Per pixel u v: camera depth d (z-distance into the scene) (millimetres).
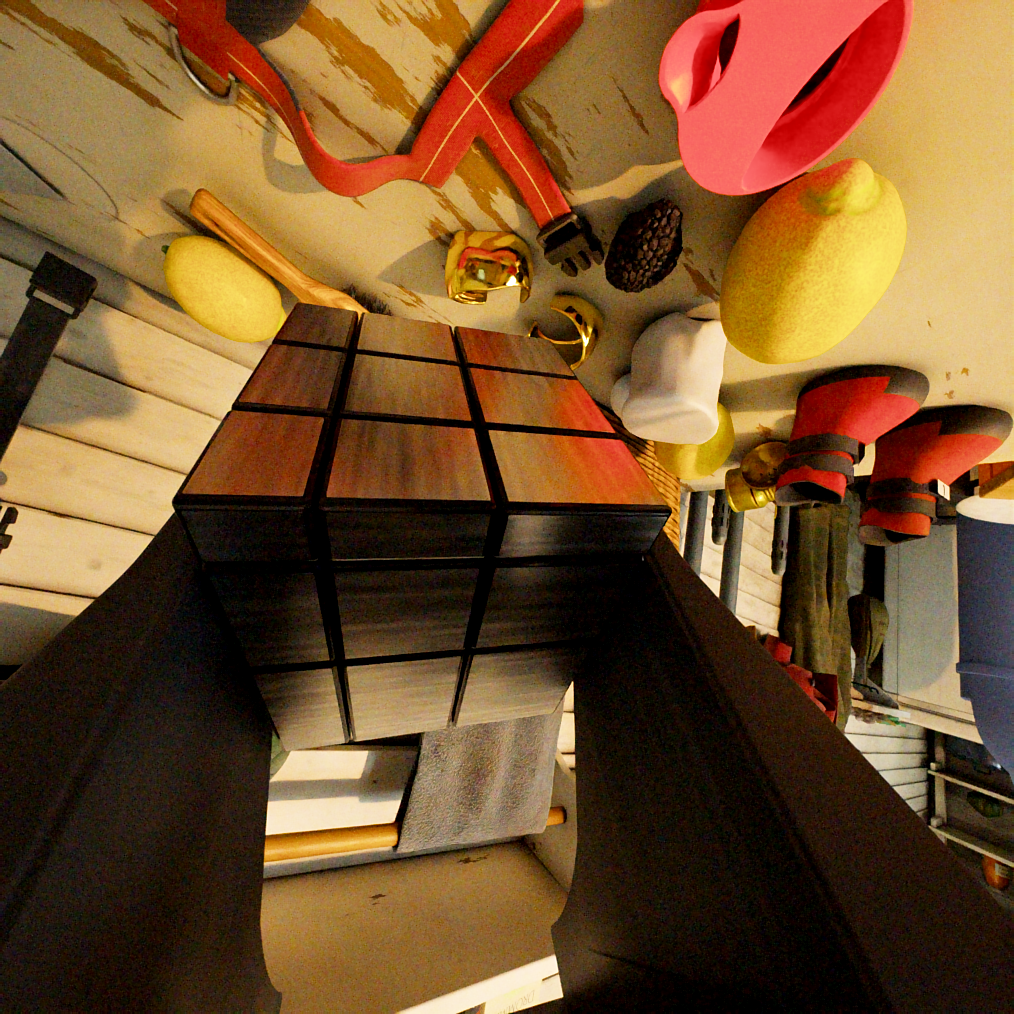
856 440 296
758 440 432
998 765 2054
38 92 253
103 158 290
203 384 482
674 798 52
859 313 184
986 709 1008
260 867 67
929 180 182
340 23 182
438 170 231
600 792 72
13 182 332
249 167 266
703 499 823
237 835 57
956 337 254
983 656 1036
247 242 290
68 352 420
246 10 183
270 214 301
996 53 143
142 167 289
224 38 196
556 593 55
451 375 65
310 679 57
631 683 62
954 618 1587
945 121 163
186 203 312
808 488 331
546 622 60
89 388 425
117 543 431
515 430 57
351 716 67
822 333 191
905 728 2172
